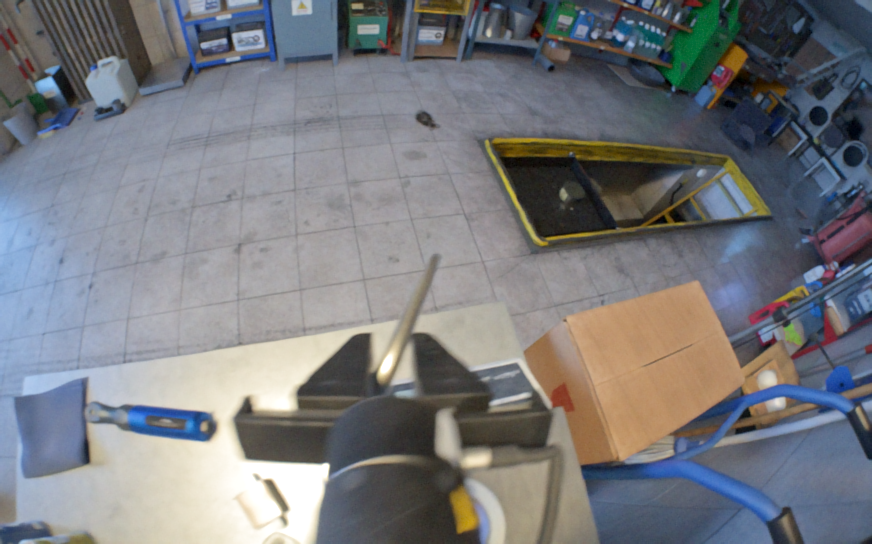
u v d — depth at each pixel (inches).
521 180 85.61
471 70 101.37
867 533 6.92
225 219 59.77
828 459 14.51
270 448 5.37
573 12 99.83
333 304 55.69
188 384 16.39
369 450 4.14
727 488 10.86
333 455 4.41
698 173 115.99
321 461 5.57
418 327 20.68
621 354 20.19
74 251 49.73
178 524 12.70
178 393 16.02
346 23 85.15
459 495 3.75
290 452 5.44
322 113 78.94
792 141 145.05
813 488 12.95
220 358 17.52
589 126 97.23
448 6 90.37
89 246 51.04
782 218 103.65
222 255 56.13
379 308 56.78
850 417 11.63
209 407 16.10
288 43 79.65
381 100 84.96
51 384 13.81
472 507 3.77
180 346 47.09
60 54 55.01
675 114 121.10
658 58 126.03
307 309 54.45
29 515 9.75
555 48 111.92
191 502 13.46
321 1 72.05
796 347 54.46
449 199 70.98
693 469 12.93
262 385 17.34
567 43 121.63
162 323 48.07
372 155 73.84
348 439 4.50
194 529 12.82
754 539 12.45
